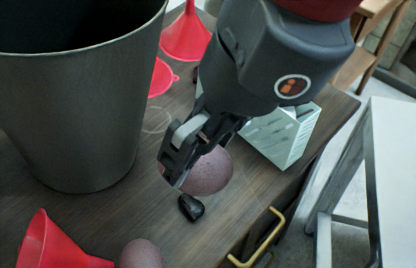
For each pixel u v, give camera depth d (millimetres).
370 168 896
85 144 636
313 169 1087
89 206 725
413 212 812
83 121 598
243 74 314
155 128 836
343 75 1542
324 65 295
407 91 1775
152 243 643
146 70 614
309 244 1351
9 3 641
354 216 1261
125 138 681
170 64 946
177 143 378
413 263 753
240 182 779
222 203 750
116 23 706
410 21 1639
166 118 853
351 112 909
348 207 1277
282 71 298
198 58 963
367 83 1808
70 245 614
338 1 289
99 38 729
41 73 516
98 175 707
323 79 311
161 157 408
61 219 708
